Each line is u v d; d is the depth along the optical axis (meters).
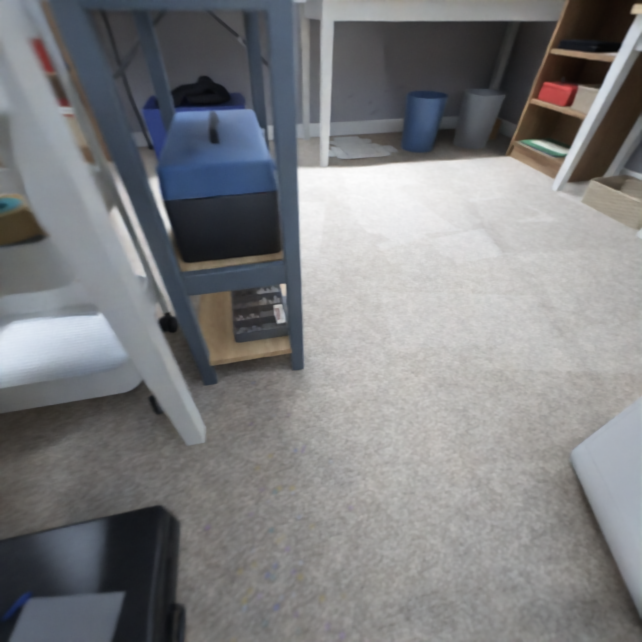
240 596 0.532
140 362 0.503
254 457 0.695
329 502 0.633
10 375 0.720
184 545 0.581
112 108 0.404
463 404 0.790
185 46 1.907
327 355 0.898
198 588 0.538
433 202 1.601
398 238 1.351
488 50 2.252
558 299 1.076
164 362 0.516
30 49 0.276
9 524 0.603
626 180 1.592
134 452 0.701
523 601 0.529
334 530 0.599
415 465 0.685
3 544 0.496
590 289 1.115
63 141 0.308
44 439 0.721
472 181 1.795
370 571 0.556
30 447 0.708
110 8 0.351
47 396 0.650
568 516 0.618
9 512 0.617
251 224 0.602
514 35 2.156
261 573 0.553
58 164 0.301
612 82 1.376
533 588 0.541
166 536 0.524
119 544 0.497
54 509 0.621
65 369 0.732
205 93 1.715
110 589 0.459
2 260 0.449
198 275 0.604
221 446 0.712
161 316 0.937
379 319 1.002
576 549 0.580
